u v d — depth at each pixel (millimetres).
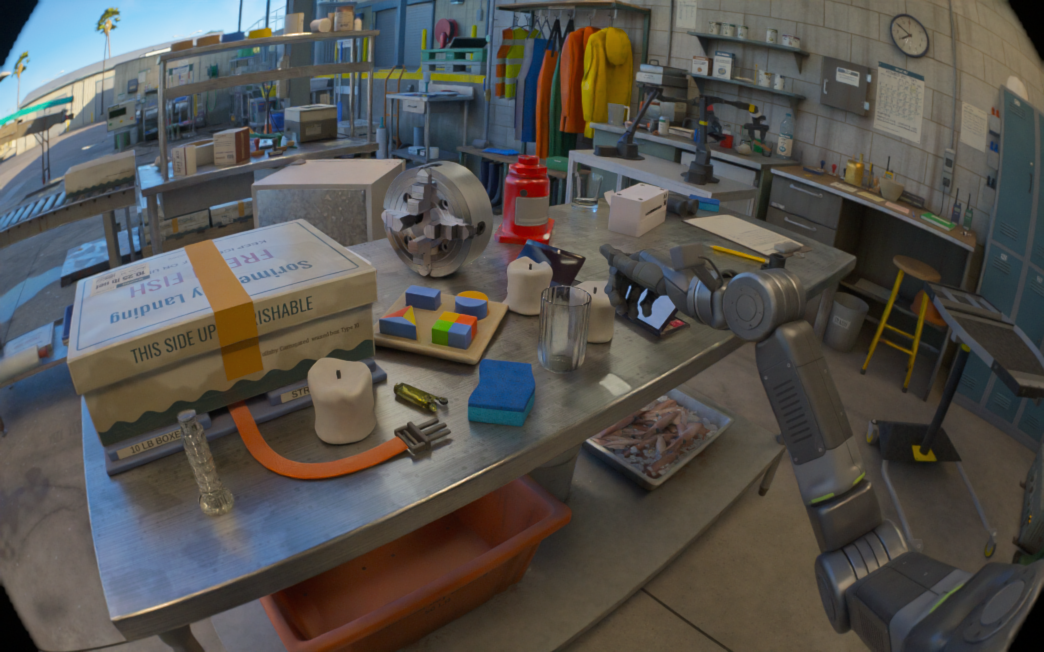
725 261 1196
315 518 478
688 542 1286
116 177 1768
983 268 1977
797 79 2951
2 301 2663
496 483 583
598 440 1596
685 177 2717
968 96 2011
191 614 366
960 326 1314
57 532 1181
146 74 10162
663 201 1394
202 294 559
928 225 2046
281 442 570
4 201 6933
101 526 397
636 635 1265
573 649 1227
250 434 562
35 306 2639
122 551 380
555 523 1032
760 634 1232
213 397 558
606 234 1300
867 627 310
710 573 1453
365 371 579
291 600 1026
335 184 1766
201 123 11612
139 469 487
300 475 522
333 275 621
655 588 1411
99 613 987
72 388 1930
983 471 1731
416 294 841
